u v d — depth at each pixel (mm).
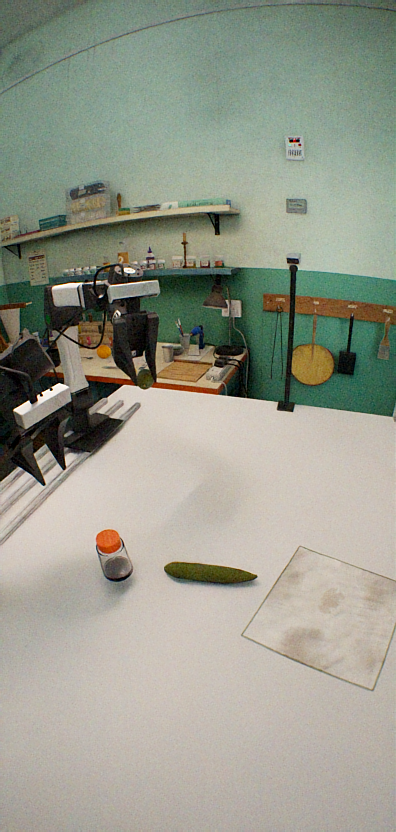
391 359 1595
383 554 631
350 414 1170
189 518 766
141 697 407
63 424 542
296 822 212
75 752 310
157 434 1094
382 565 607
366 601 538
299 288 1600
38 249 1960
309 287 1580
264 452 988
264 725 361
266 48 995
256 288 1674
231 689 420
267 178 1381
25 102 1436
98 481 889
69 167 1627
